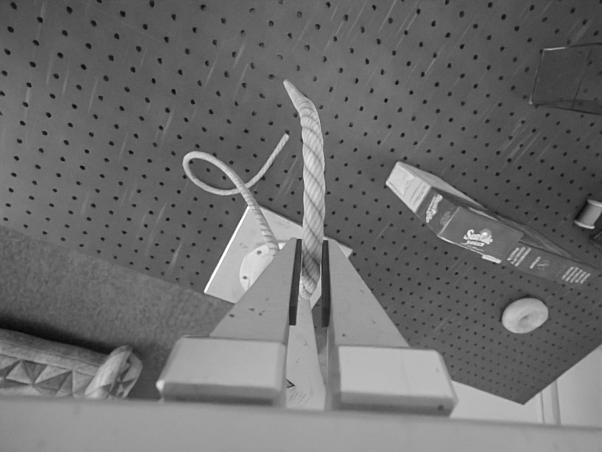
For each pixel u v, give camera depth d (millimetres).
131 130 408
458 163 474
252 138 427
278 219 477
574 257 436
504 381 745
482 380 735
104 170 429
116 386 1320
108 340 1485
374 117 442
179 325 1484
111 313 1413
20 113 387
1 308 1345
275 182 460
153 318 1450
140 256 496
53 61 366
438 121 441
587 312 658
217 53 377
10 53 365
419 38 390
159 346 1534
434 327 636
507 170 487
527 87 431
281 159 445
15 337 1268
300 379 291
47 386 1211
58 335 1442
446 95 425
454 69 411
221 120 413
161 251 495
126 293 1371
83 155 417
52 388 1213
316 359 340
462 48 402
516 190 505
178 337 1519
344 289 83
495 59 410
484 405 1483
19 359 1233
